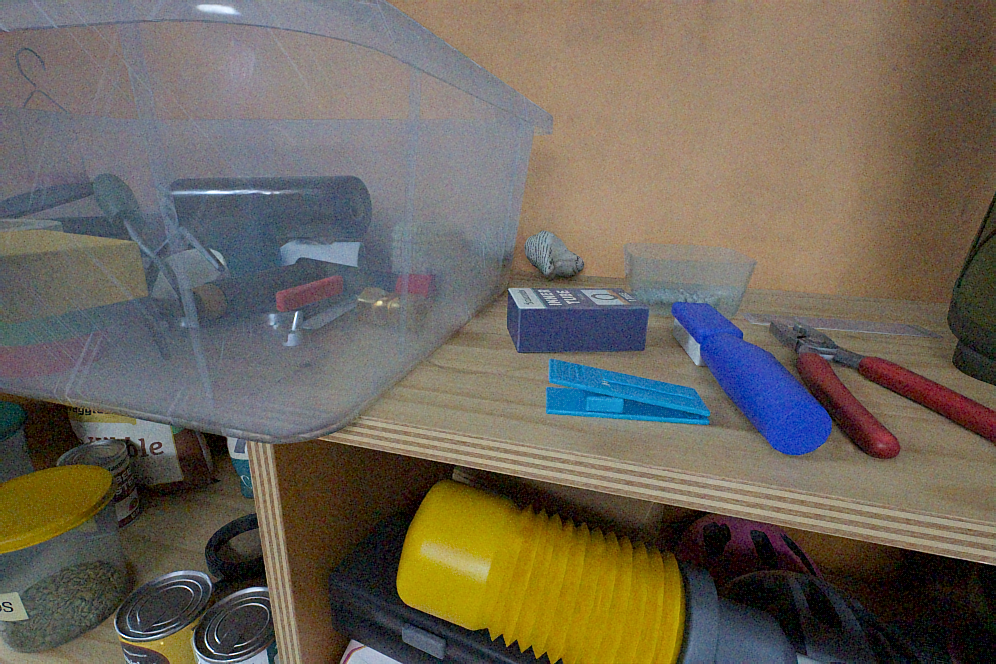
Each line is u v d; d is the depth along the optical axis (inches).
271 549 12.03
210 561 24.23
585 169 23.13
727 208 21.98
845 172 20.38
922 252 20.47
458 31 22.86
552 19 21.66
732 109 20.82
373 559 13.76
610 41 21.30
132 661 16.76
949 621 22.91
